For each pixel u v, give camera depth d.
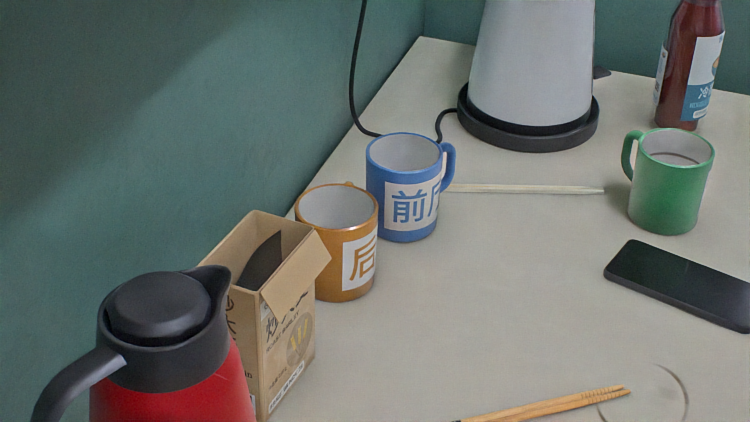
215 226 1.037
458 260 1.140
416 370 1.001
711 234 1.191
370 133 1.337
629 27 1.511
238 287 0.858
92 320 0.846
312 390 0.976
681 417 0.959
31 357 0.772
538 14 1.241
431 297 1.089
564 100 1.301
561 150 1.324
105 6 0.767
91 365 0.645
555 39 1.256
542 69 1.273
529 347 1.031
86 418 0.870
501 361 1.014
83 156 0.782
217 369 0.679
